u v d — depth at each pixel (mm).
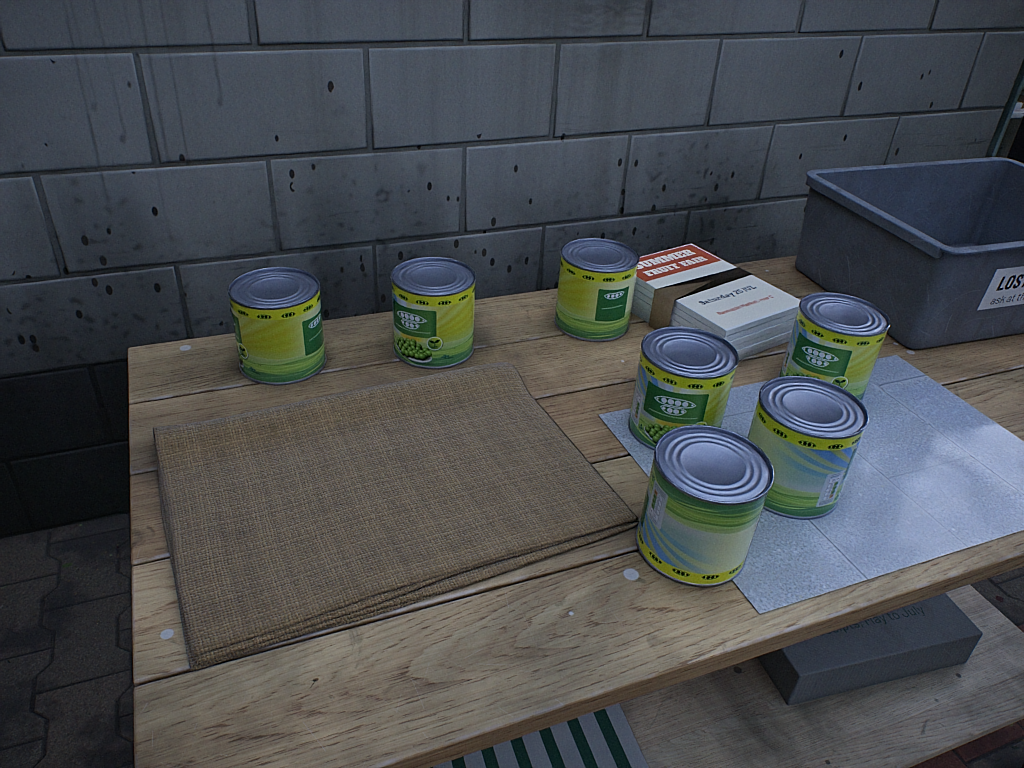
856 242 1102
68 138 1396
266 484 760
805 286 1195
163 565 678
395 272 947
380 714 573
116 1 1314
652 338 843
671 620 657
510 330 1039
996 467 850
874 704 1246
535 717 581
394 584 663
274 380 905
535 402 900
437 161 1672
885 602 693
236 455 791
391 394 871
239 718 564
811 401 761
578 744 1158
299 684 589
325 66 1489
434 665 609
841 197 1101
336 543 701
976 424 915
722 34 1763
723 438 702
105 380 1659
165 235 1546
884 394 957
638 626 650
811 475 736
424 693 589
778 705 1236
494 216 1791
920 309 1016
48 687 1466
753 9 1754
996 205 1300
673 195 1943
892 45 1945
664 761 1149
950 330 1044
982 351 1059
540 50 1625
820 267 1183
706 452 685
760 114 1911
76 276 1529
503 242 1836
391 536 712
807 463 729
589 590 679
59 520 1791
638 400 839
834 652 1232
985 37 2042
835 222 1135
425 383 888
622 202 1904
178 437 786
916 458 855
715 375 784
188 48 1393
